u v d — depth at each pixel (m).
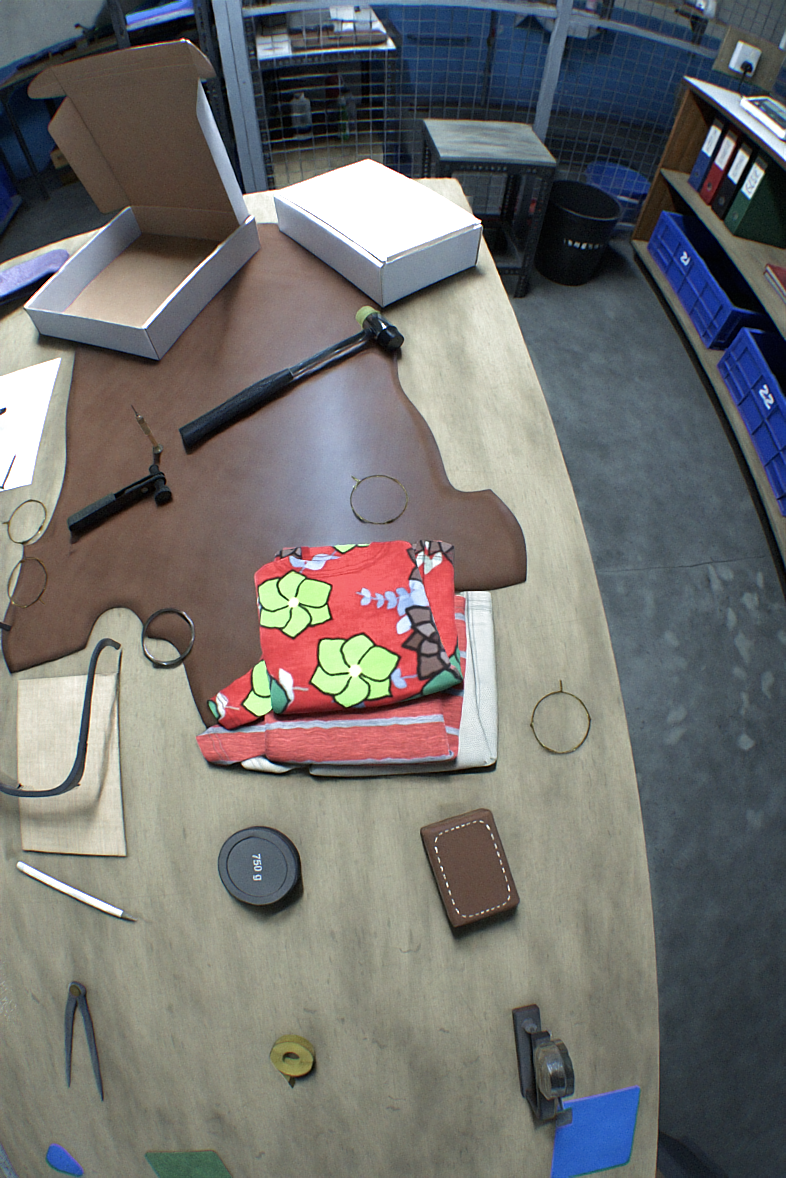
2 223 1.917
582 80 2.257
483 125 1.309
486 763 0.474
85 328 0.598
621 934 0.434
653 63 2.033
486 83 2.300
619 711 0.501
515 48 2.062
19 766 0.463
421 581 0.521
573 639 0.523
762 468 1.487
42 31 1.344
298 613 0.501
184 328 0.633
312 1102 0.376
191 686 0.498
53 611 0.517
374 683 0.472
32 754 0.468
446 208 0.618
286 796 0.473
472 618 0.520
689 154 1.379
